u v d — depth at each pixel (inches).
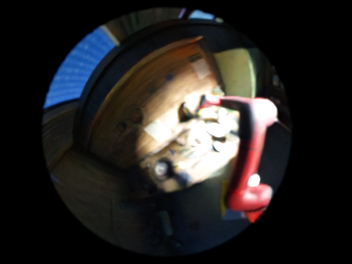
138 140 34.06
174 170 26.96
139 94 22.44
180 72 20.69
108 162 38.30
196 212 26.31
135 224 16.84
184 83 23.65
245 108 4.12
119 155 36.82
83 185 13.43
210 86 26.02
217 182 34.07
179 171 26.56
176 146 36.42
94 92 15.74
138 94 22.34
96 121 20.04
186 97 27.40
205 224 15.15
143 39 9.73
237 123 5.59
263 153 17.57
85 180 16.63
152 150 41.50
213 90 25.12
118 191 31.04
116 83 14.04
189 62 18.40
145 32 7.00
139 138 33.52
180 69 19.94
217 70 21.42
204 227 13.34
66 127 12.23
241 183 4.03
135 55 13.58
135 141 33.94
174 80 22.29
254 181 7.03
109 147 31.60
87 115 18.99
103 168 33.73
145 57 11.98
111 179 33.58
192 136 33.82
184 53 15.76
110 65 12.64
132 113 25.78
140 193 28.75
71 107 9.83
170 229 17.63
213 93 26.79
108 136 27.94
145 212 30.65
